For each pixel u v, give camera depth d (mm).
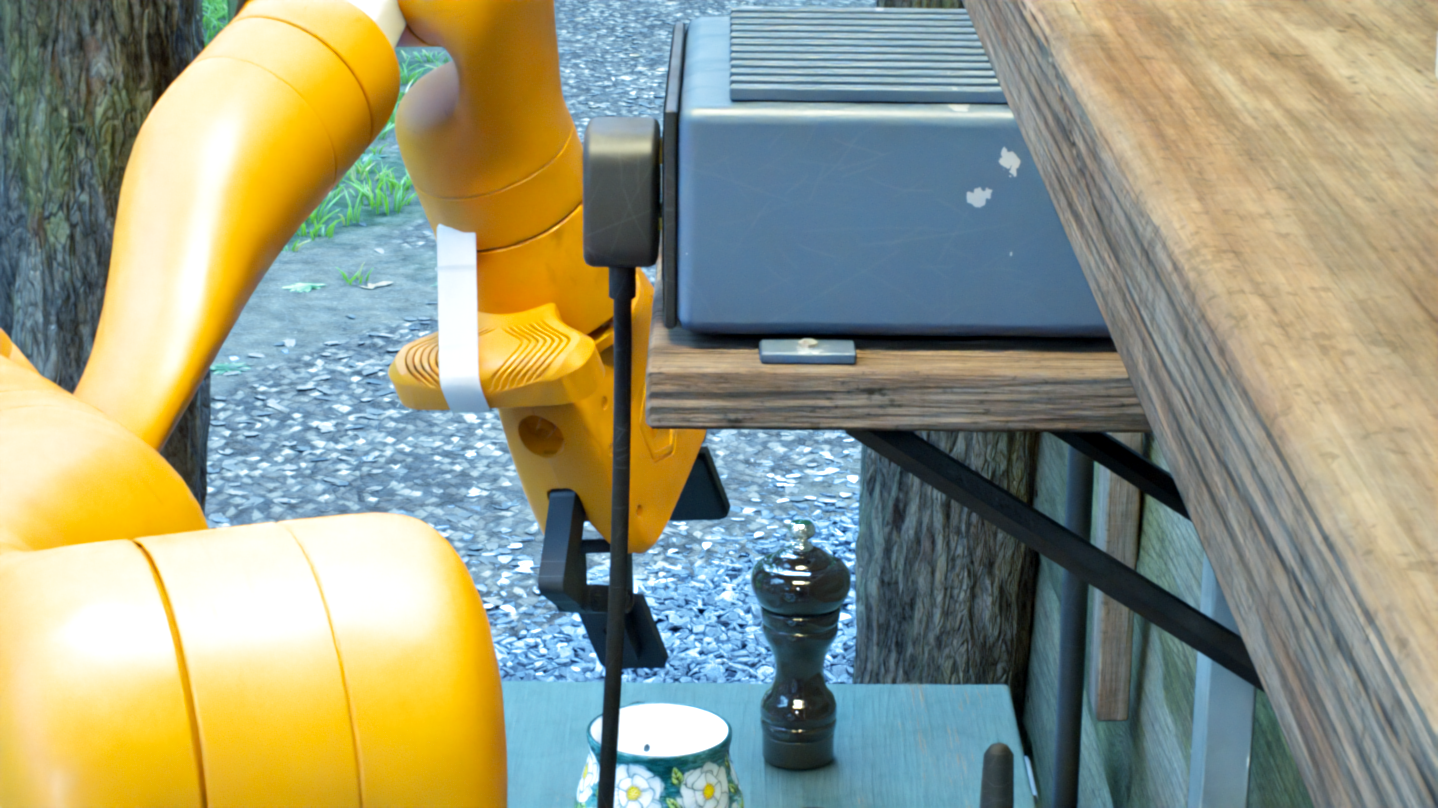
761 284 977
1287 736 276
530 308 1274
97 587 594
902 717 1960
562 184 1256
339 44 1134
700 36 1083
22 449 750
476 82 1202
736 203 969
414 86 1266
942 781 1863
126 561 603
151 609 590
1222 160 399
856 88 967
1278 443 287
